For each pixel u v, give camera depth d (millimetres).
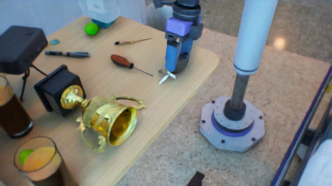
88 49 824
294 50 2030
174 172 1406
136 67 761
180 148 1501
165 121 632
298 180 820
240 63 1190
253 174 1384
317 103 1005
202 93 1771
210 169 1411
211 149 1490
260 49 1124
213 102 1645
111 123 526
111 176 544
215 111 1525
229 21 2319
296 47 2053
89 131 619
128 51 810
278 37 2144
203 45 2110
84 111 569
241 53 1154
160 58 783
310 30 2191
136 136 606
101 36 867
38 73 759
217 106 1549
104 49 821
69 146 594
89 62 783
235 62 1217
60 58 800
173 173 1403
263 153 1462
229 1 2542
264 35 1073
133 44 833
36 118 651
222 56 2013
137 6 1398
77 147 592
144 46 824
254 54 1134
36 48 623
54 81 610
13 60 565
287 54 2002
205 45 2109
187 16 628
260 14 997
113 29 891
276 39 2128
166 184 1365
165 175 1397
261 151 1470
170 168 1422
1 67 583
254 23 1029
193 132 1569
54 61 792
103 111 548
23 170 438
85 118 567
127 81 725
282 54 2004
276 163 1420
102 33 878
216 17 2368
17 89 719
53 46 840
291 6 2444
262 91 1764
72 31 892
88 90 707
